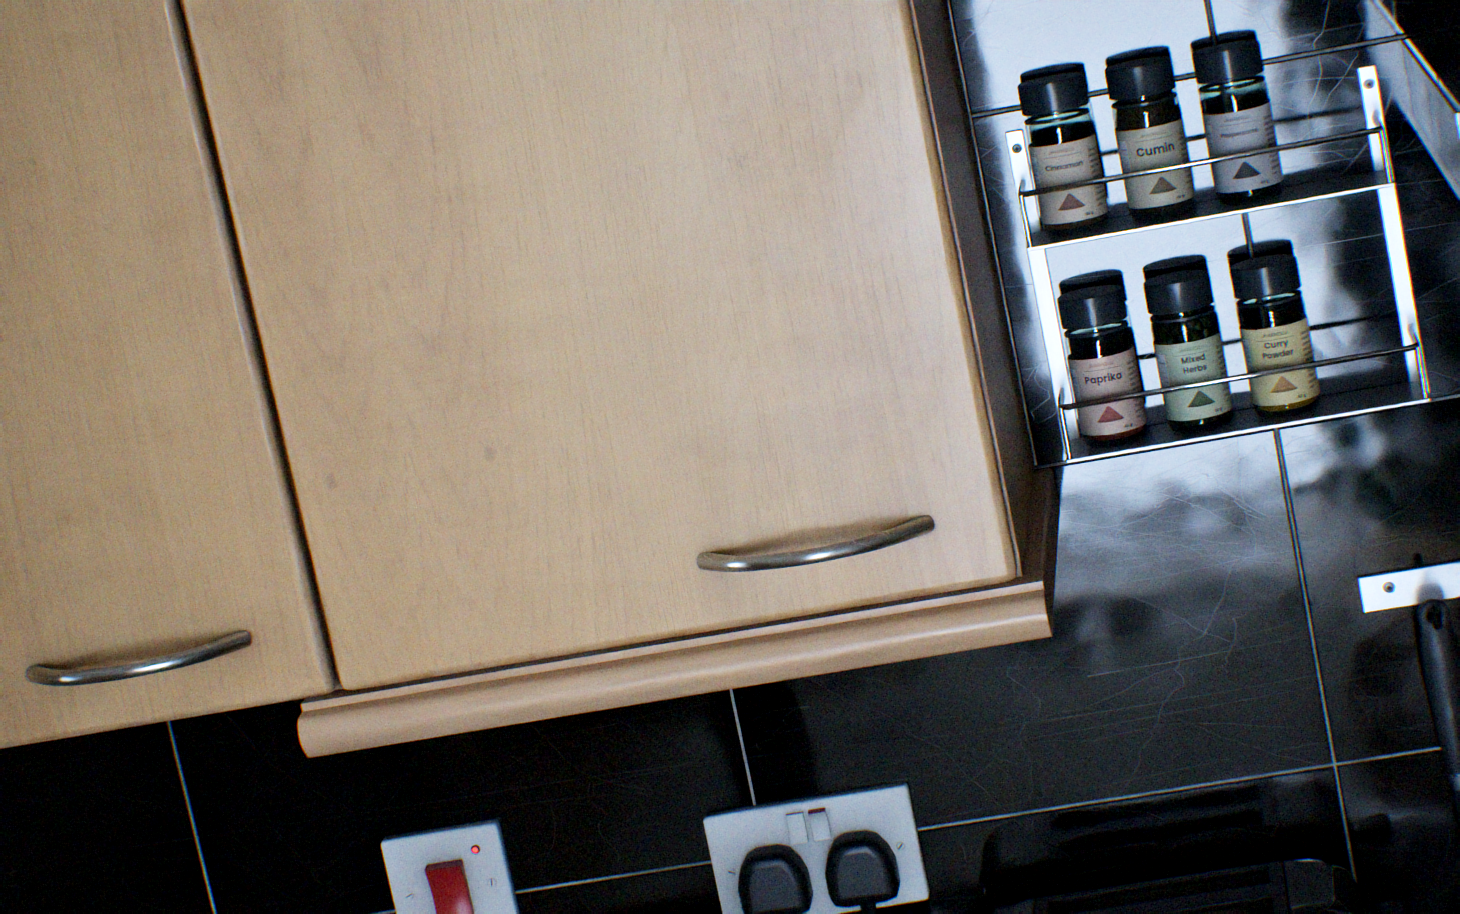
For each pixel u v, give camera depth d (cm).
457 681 214.2
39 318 211.3
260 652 214.4
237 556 213.2
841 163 204.2
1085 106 233.5
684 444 208.8
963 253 208.2
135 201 209.1
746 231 205.7
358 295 208.9
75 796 251.6
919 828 245.7
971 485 207.6
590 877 248.9
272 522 212.5
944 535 208.4
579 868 248.9
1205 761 242.4
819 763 245.3
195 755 250.0
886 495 208.2
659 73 204.2
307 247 208.6
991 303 225.0
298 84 206.5
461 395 209.6
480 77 205.3
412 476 211.0
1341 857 242.9
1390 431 236.1
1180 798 243.2
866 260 205.3
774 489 208.9
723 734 245.6
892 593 209.5
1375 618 239.0
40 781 251.7
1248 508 238.3
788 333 206.7
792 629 211.3
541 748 247.2
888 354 206.4
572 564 211.2
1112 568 240.1
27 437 213.0
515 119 205.6
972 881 246.1
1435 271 233.5
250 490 212.2
